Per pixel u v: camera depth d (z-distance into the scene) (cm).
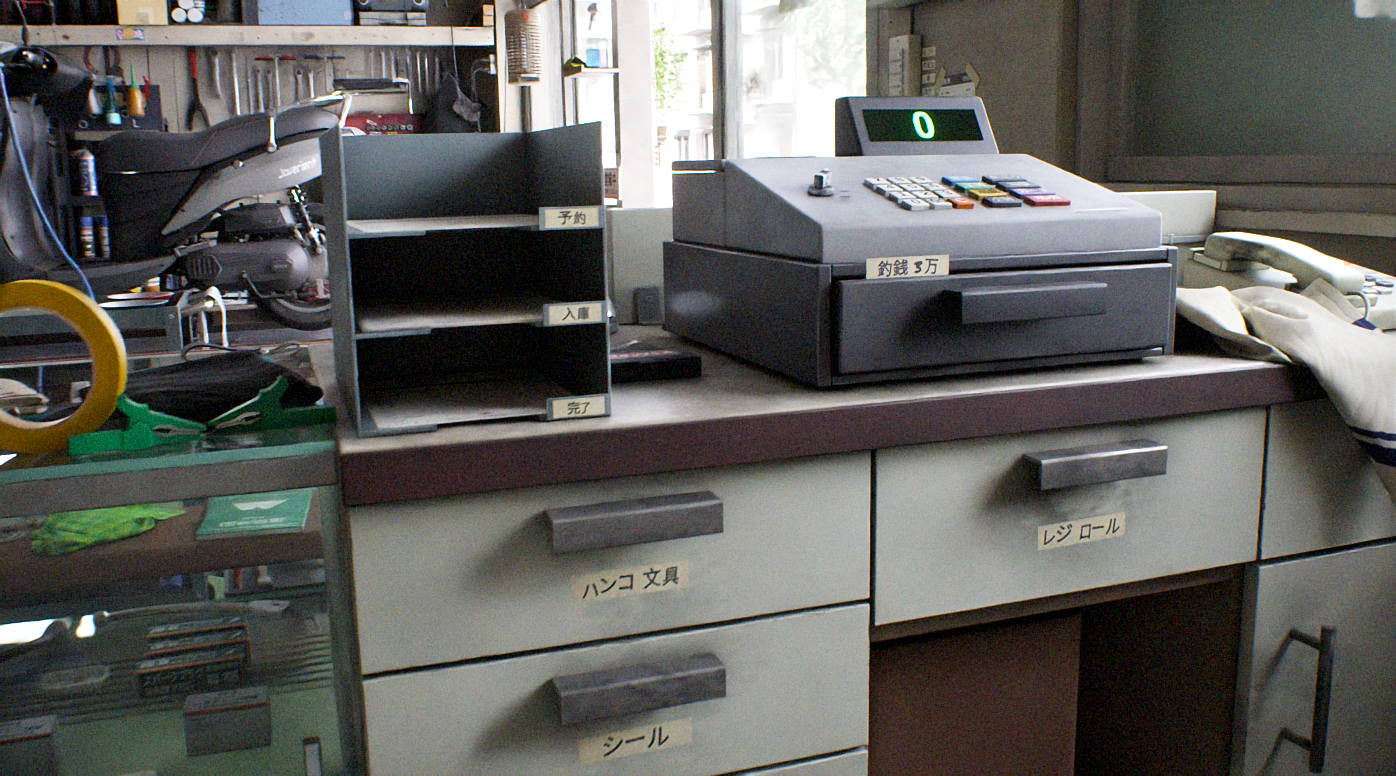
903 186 98.2
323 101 424.4
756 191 98.4
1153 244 98.2
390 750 80.0
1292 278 122.4
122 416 80.8
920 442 88.1
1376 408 99.4
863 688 91.7
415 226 81.9
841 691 91.1
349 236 75.5
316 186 568.9
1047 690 106.7
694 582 85.5
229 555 208.4
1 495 71.3
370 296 98.7
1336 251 140.0
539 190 98.0
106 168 417.8
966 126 117.8
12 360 394.6
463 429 79.9
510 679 82.0
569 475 79.5
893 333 89.1
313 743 81.1
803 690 90.0
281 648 239.4
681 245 114.8
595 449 79.8
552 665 82.9
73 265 289.1
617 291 129.7
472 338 102.0
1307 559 105.4
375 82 431.3
